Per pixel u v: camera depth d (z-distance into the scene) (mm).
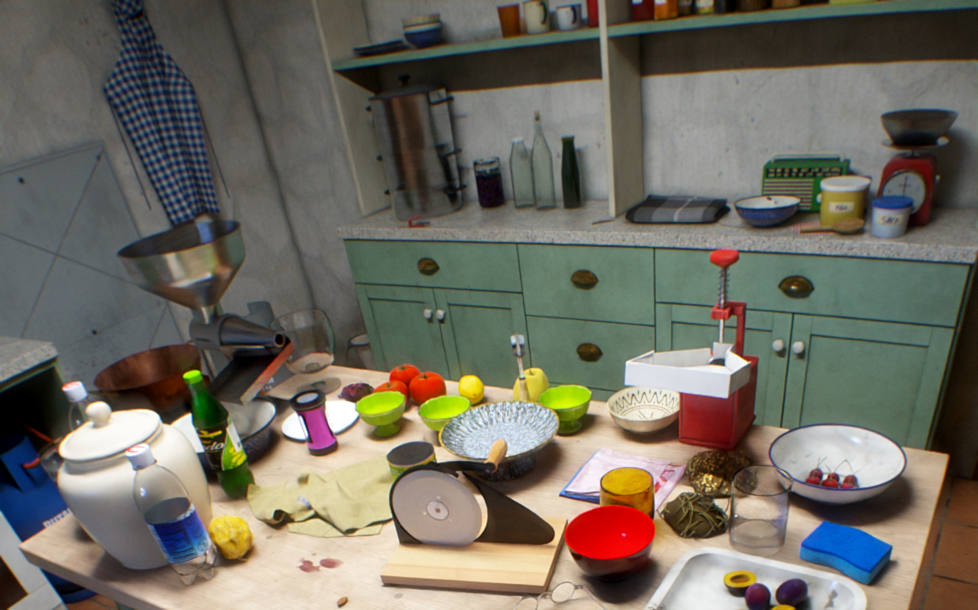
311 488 1221
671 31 2129
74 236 2551
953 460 2505
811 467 1123
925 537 980
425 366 2982
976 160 1950
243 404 1389
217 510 1271
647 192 2468
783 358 2202
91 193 2559
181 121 2698
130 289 2782
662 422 1232
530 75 2414
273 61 2865
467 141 2676
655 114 2299
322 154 3034
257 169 3139
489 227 2447
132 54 2492
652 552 1028
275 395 1633
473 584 1001
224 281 1374
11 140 2318
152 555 1130
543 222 2411
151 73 2579
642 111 2314
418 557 1054
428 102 2434
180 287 1320
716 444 1212
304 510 1213
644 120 2329
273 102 2986
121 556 1128
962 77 1852
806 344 2140
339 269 3383
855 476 1072
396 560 1055
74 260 2575
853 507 1051
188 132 2720
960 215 1977
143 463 985
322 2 2392
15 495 2335
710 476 1103
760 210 1994
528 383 1353
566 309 2479
